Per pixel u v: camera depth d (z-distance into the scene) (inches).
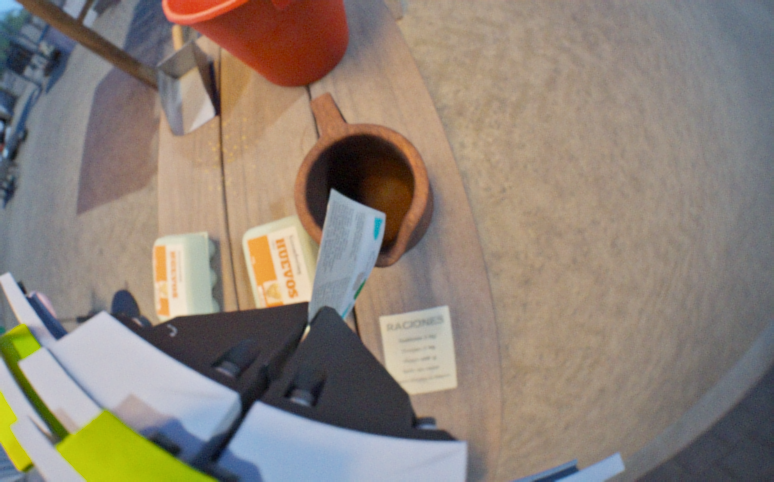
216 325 2.68
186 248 14.80
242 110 19.61
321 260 3.94
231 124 19.63
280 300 11.89
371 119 15.75
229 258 16.69
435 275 12.15
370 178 14.28
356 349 2.73
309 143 16.80
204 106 21.24
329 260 4.26
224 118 20.08
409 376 10.89
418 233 8.85
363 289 13.25
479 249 11.68
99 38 43.26
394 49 16.47
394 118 15.24
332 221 4.21
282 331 2.91
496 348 9.77
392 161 12.13
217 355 2.12
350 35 18.03
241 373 2.01
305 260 12.06
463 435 8.44
